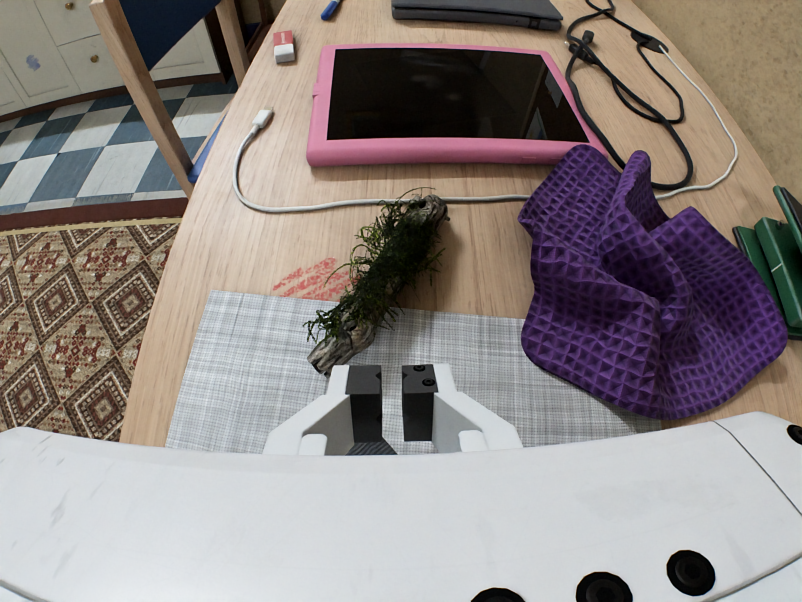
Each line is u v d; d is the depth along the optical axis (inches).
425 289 10.09
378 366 4.52
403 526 2.15
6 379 35.37
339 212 11.22
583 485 2.37
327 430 3.70
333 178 11.88
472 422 3.51
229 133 12.90
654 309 8.39
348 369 4.44
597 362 8.90
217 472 2.47
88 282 42.44
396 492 2.39
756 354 9.08
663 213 11.65
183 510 2.14
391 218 10.22
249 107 13.65
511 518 2.17
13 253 44.21
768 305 8.95
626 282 9.74
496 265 10.53
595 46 17.62
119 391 36.27
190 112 58.87
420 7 16.87
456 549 1.99
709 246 8.95
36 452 2.35
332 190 11.63
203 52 55.89
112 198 49.36
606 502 2.21
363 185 11.76
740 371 9.02
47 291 41.52
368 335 8.47
